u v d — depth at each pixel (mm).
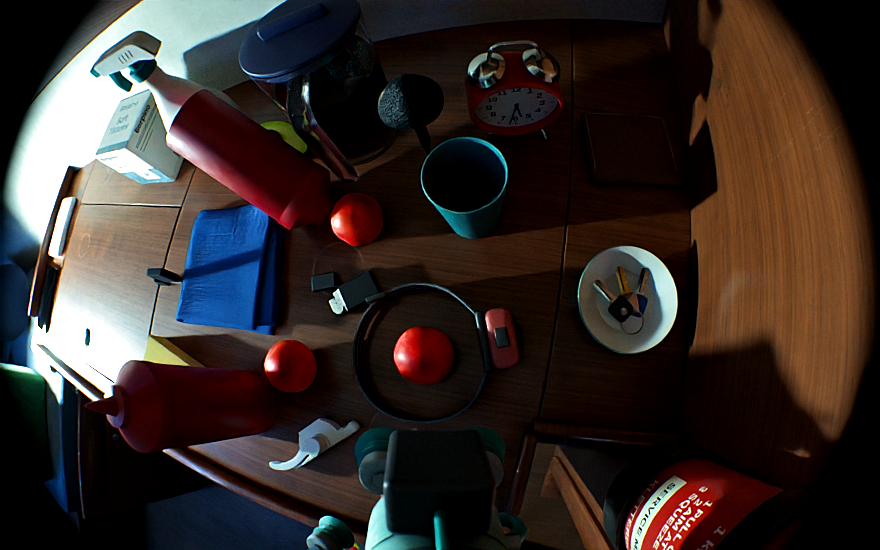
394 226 440
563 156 424
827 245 144
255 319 423
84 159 610
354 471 389
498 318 362
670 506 158
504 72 333
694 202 374
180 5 377
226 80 537
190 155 350
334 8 285
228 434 336
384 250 436
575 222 406
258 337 441
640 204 398
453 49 484
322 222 426
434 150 342
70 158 593
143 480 932
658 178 383
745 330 242
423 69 484
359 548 847
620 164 393
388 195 449
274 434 413
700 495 144
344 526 251
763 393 198
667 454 209
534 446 340
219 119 343
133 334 483
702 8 291
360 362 406
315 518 365
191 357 450
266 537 1134
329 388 413
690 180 387
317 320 432
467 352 398
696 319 343
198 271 454
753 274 239
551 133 433
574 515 598
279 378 374
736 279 267
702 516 127
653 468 203
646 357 364
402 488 99
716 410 263
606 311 374
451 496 100
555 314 391
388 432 196
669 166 383
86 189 599
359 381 386
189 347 457
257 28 300
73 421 686
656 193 397
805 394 149
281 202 385
